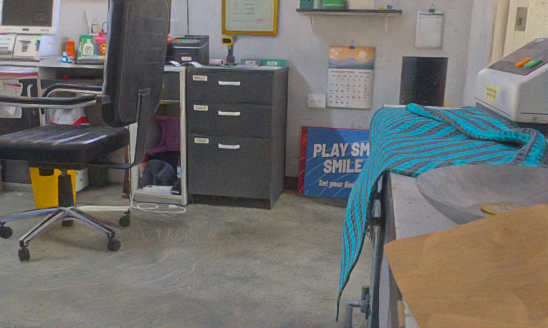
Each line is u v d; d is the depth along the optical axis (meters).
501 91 0.705
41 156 2.111
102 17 3.361
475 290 0.220
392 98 3.159
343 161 3.218
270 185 2.888
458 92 3.087
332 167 3.228
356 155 3.207
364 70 3.145
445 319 0.201
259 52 3.237
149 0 2.118
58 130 2.410
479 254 0.240
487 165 0.371
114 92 2.019
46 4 3.030
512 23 2.327
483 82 0.827
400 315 0.207
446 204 0.276
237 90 2.801
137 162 2.297
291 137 3.316
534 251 0.234
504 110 0.682
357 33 3.114
